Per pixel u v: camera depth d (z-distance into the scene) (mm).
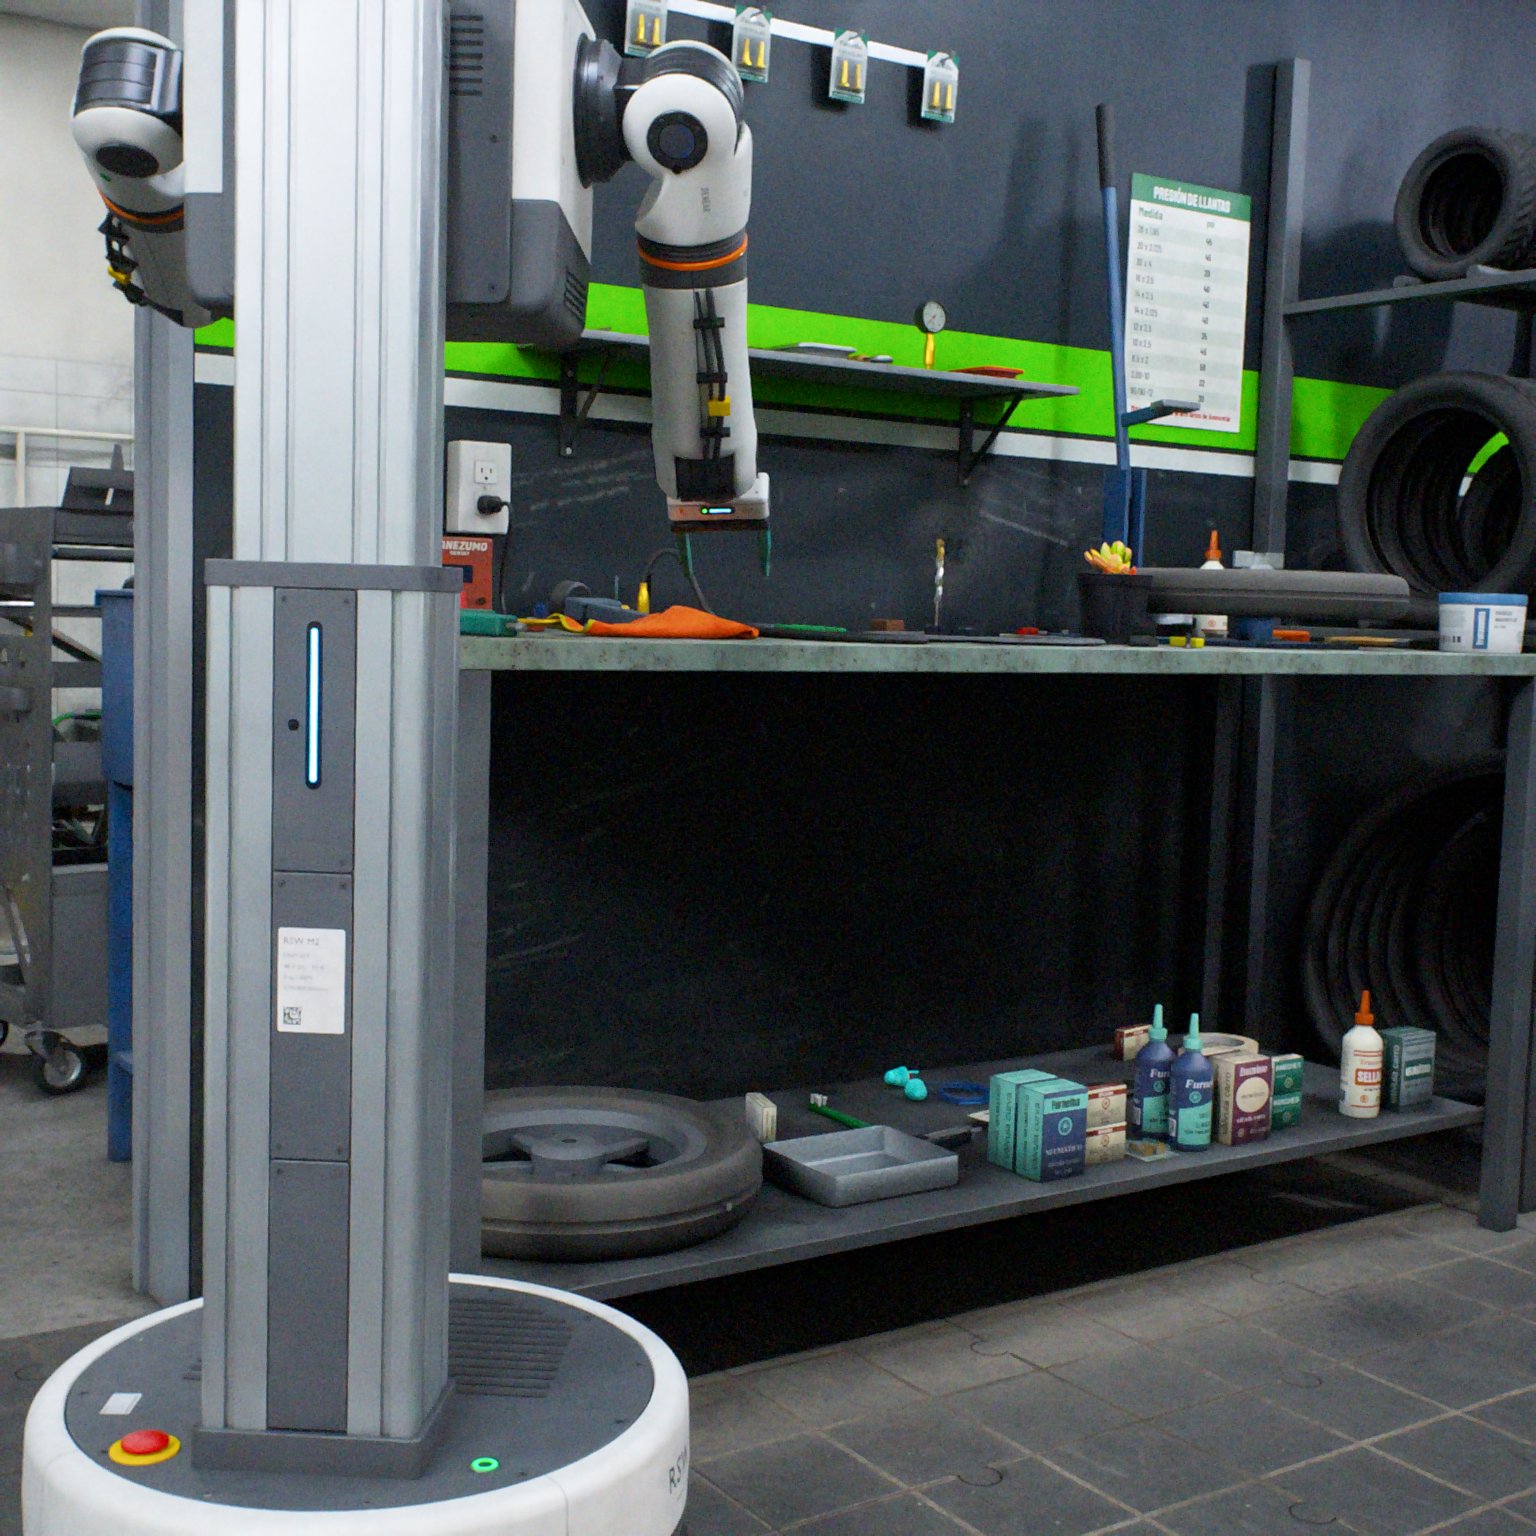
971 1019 3141
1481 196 3300
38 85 5248
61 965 3396
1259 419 3379
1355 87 3462
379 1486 1402
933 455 2995
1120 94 3148
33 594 3382
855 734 2957
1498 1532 1943
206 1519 1347
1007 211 3037
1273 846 3515
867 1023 3020
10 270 5248
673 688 2767
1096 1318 2493
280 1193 1406
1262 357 3371
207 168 1472
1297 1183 3114
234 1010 1402
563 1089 2504
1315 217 3433
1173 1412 2211
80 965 3419
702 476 1759
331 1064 1396
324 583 1366
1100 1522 1937
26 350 5289
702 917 2829
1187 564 3328
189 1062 2415
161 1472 1414
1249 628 2805
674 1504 1535
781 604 2859
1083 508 3181
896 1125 2712
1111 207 3040
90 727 5306
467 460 2513
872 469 2932
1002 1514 1947
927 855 3059
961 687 3068
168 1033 2397
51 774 3356
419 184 1359
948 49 2944
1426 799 3479
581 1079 2737
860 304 2893
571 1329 1708
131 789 3002
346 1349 1414
